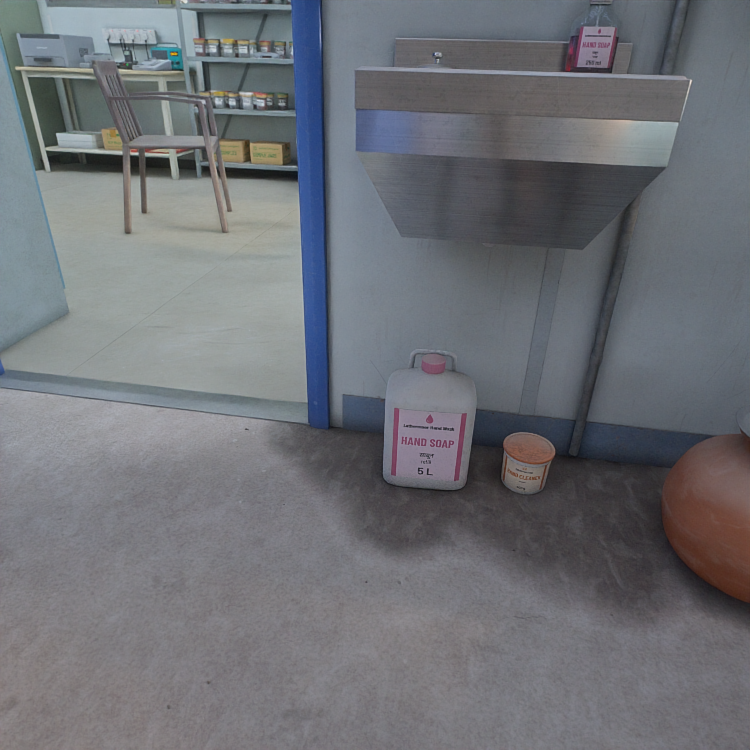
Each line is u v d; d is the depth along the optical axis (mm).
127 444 1325
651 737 770
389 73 692
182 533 1080
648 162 693
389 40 988
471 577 1005
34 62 4090
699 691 829
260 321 1977
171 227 3065
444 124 711
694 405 1220
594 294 1141
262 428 1398
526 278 1149
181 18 3892
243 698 802
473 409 1116
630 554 1063
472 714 791
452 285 1183
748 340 1133
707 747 760
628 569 1031
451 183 785
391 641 888
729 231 1043
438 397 1104
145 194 3268
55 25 4375
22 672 827
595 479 1257
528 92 677
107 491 1179
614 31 872
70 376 1595
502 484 1233
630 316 1151
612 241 1086
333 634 896
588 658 871
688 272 1090
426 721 781
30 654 853
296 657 860
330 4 978
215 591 963
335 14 983
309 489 1202
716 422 1231
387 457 1189
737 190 1008
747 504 868
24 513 1116
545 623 925
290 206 3599
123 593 955
